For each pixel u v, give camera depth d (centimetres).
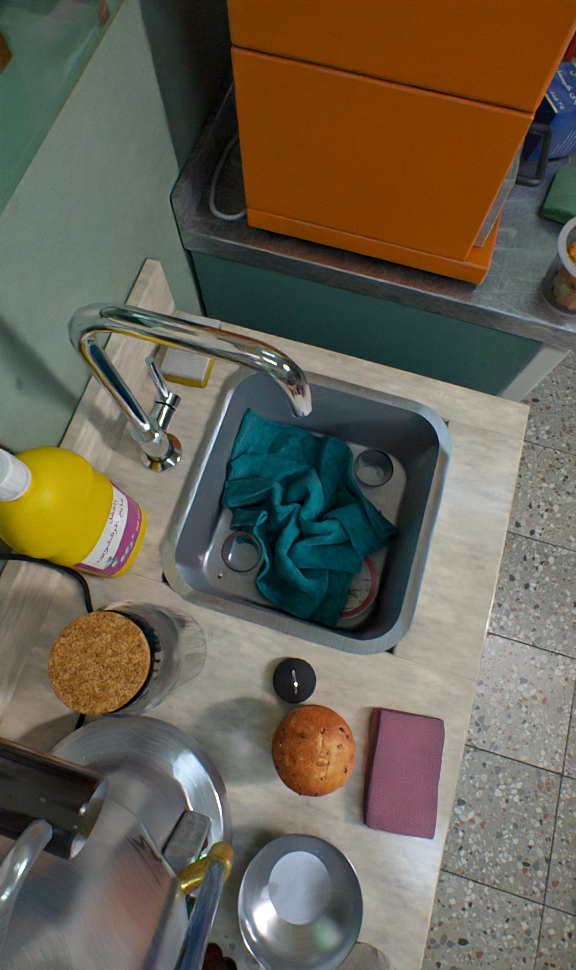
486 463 59.7
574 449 150.9
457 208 50.5
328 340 76.9
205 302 77.0
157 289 58.2
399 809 48.0
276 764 46.2
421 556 56.4
